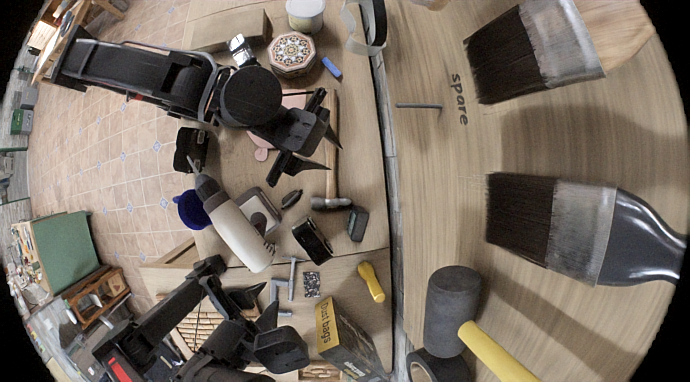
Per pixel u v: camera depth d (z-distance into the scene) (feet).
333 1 1.638
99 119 3.515
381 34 0.924
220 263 1.662
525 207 0.312
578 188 0.192
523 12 0.196
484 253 0.619
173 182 4.186
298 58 1.513
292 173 0.996
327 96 1.660
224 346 0.525
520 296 0.432
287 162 0.982
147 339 0.633
